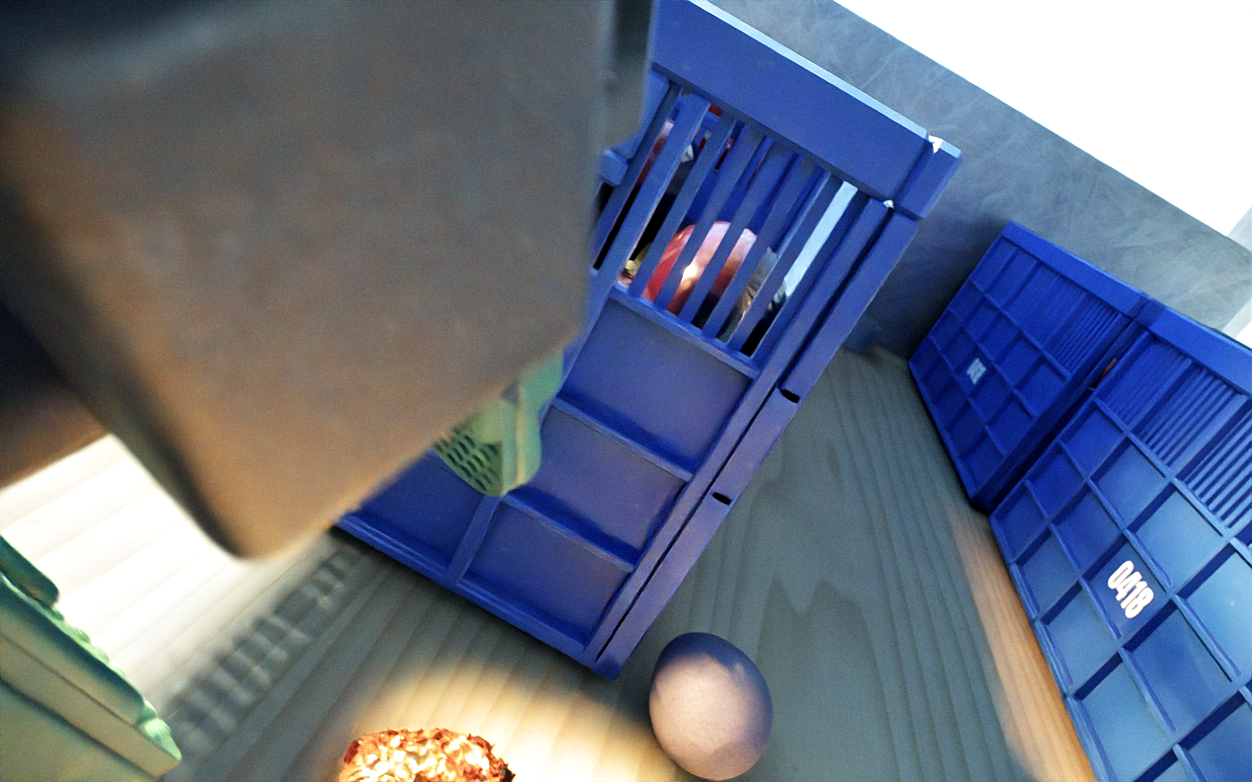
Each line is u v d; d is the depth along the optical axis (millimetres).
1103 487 734
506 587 398
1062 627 679
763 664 482
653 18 82
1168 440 682
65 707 88
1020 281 1107
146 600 316
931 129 1294
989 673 612
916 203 293
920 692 542
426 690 347
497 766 312
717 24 282
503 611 391
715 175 826
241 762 282
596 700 392
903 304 1405
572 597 393
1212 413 645
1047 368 931
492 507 370
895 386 1241
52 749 89
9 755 84
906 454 976
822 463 811
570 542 382
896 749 476
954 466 1035
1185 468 631
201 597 330
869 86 1285
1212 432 619
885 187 292
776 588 564
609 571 384
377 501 392
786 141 294
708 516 353
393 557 390
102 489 350
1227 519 569
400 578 395
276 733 297
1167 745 501
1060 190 1298
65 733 89
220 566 347
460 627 388
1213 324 1338
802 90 285
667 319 326
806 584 589
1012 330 1074
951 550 786
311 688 320
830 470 805
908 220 296
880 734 481
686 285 369
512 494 371
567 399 350
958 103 1274
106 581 315
